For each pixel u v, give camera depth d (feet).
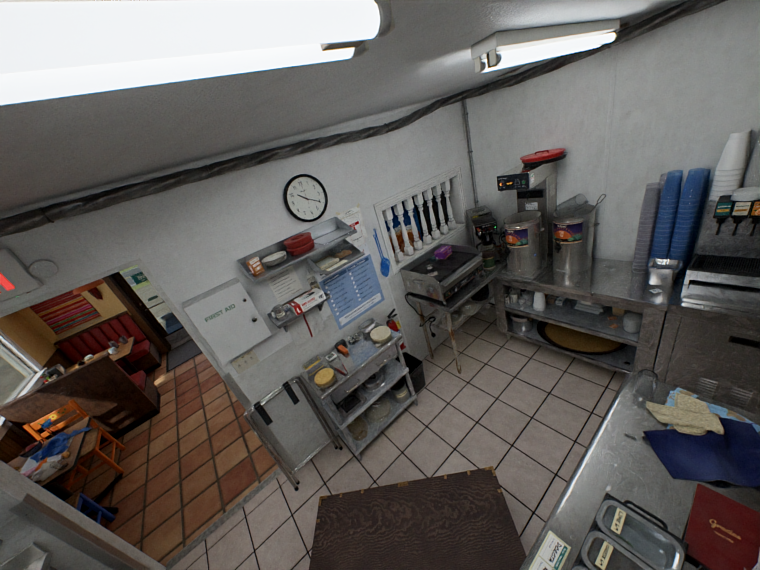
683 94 5.510
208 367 14.570
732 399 5.581
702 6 4.731
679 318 5.584
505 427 7.421
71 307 14.686
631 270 7.165
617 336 7.001
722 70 5.047
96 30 0.715
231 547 6.807
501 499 5.172
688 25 5.087
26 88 0.801
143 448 10.705
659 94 5.743
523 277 8.278
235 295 5.645
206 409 11.638
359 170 7.250
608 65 6.089
